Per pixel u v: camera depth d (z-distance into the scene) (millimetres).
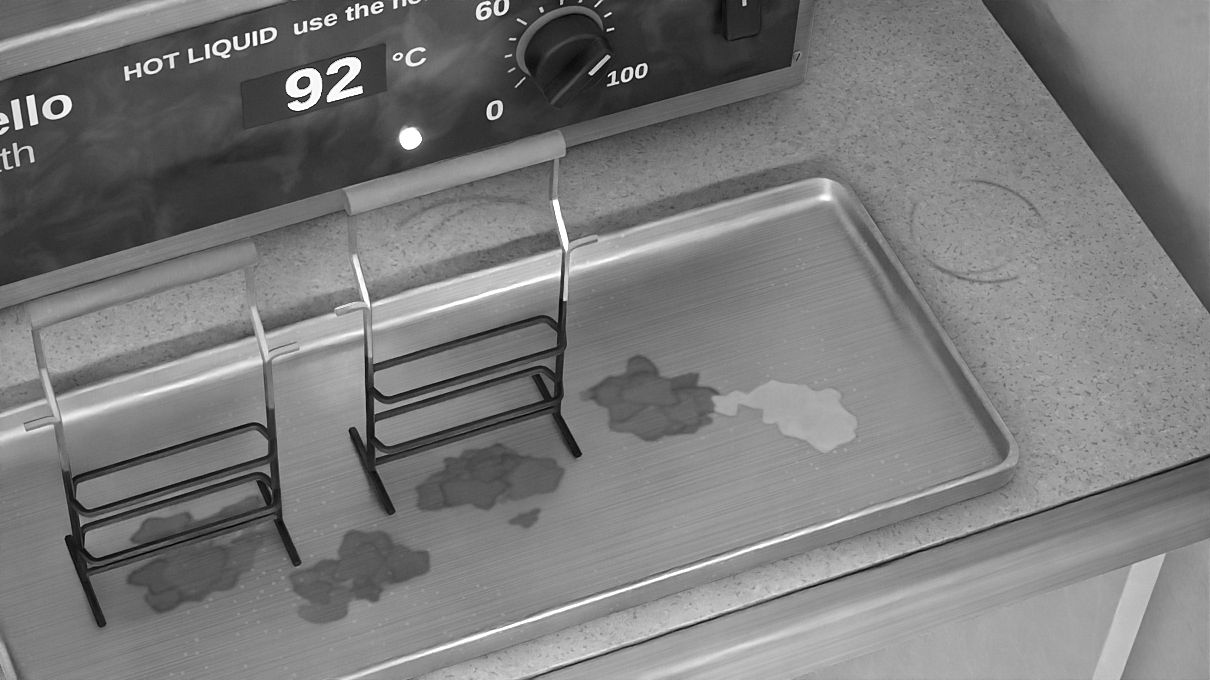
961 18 1228
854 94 1200
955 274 1141
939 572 1056
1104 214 1160
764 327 1121
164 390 1103
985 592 1072
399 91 1095
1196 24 1155
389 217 1160
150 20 1016
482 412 1097
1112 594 1238
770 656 1050
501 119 1130
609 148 1182
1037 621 1327
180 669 1030
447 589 1049
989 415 1079
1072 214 1160
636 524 1066
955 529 1067
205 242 1126
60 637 1039
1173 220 1231
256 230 1131
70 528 1067
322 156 1109
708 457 1084
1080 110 1282
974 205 1163
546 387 1100
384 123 1107
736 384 1104
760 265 1140
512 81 1114
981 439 1087
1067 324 1126
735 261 1141
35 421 965
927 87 1203
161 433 1093
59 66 1017
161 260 1125
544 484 1077
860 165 1176
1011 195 1166
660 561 1056
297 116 1086
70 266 1108
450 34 1079
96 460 1085
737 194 1166
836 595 1050
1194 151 1193
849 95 1200
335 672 1029
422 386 1034
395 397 1031
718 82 1160
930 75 1207
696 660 1035
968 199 1165
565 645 1038
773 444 1087
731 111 1194
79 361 1118
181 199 1100
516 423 1085
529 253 1148
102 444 1090
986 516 1071
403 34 1070
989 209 1162
